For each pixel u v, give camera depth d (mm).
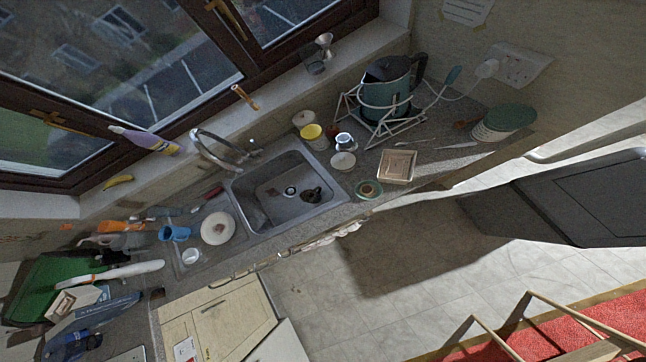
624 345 656
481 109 644
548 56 430
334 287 1361
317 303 1359
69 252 889
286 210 920
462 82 653
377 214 1444
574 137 1239
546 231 723
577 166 602
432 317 1146
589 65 391
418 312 1173
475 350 1046
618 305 950
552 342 974
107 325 804
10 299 854
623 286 964
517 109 508
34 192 791
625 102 387
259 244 720
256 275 1432
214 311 991
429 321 1144
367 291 1292
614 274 988
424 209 1359
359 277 1336
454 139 637
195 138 500
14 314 764
